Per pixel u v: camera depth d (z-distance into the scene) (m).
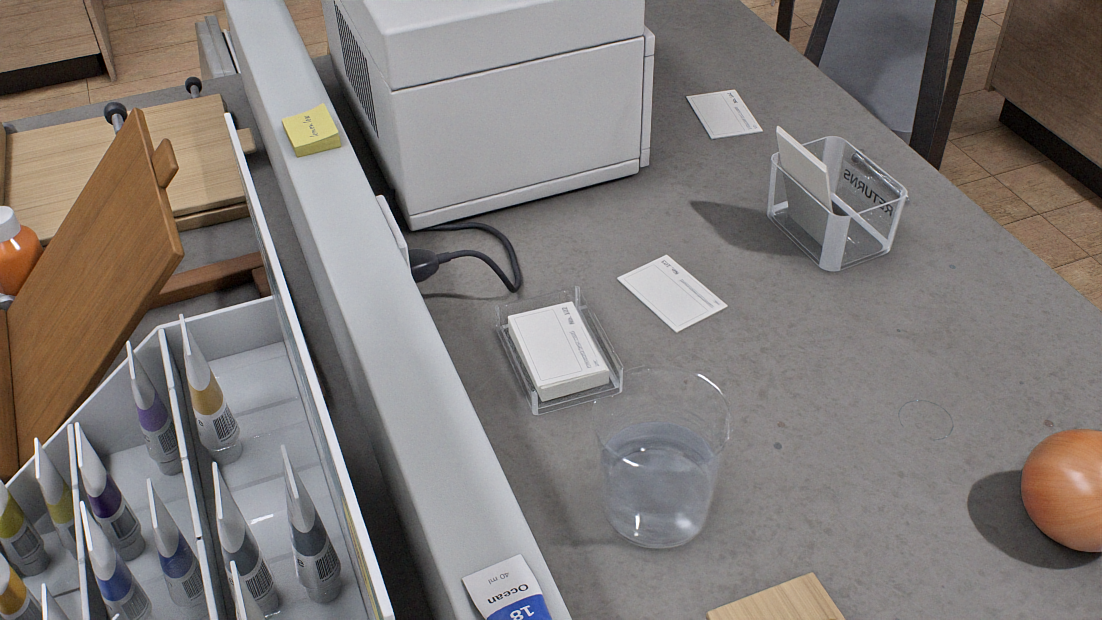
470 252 0.938
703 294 0.991
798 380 0.910
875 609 0.747
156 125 1.181
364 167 1.159
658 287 1.000
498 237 1.057
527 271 1.024
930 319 0.962
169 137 1.162
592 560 0.782
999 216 2.515
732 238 1.054
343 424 0.886
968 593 0.755
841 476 0.834
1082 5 2.378
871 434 0.864
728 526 0.802
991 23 3.200
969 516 0.803
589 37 0.997
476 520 0.647
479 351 0.945
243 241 1.069
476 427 0.702
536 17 0.962
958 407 0.883
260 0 1.161
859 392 0.898
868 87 2.479
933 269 1.012
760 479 0.833
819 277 1.007
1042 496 0.749
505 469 0.847
